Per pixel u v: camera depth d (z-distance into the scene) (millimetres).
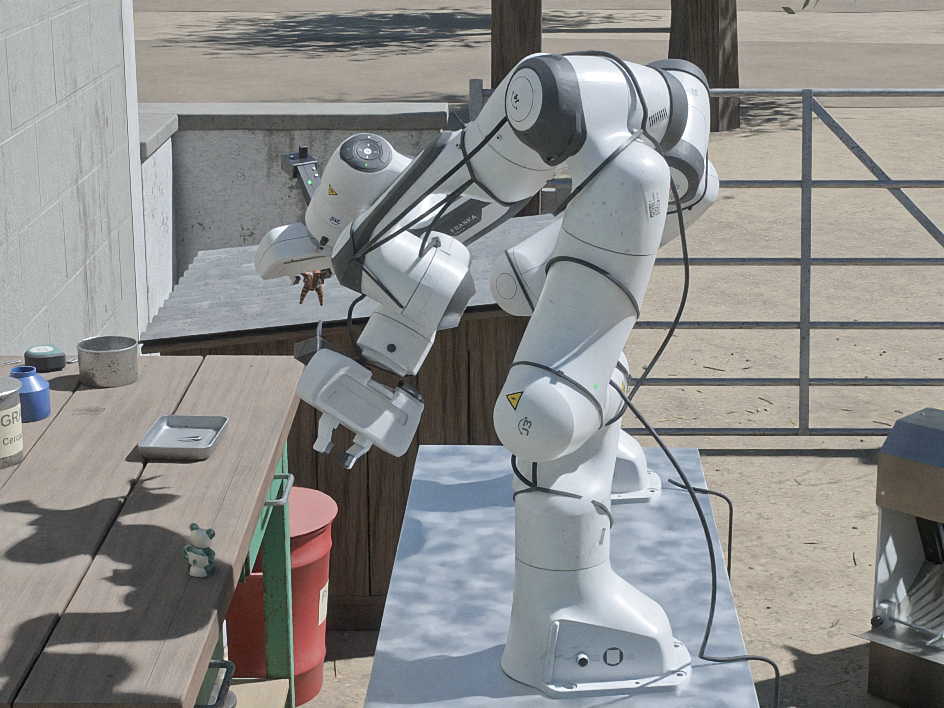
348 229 2345
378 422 2450
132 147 5077
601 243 2023
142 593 2492
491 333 4174
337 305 4247
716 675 2202
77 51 4411
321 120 5686
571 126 2014
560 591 2150
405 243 2339
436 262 2342
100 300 4675
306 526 3881
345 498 4283
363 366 2467
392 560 4324
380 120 5684
